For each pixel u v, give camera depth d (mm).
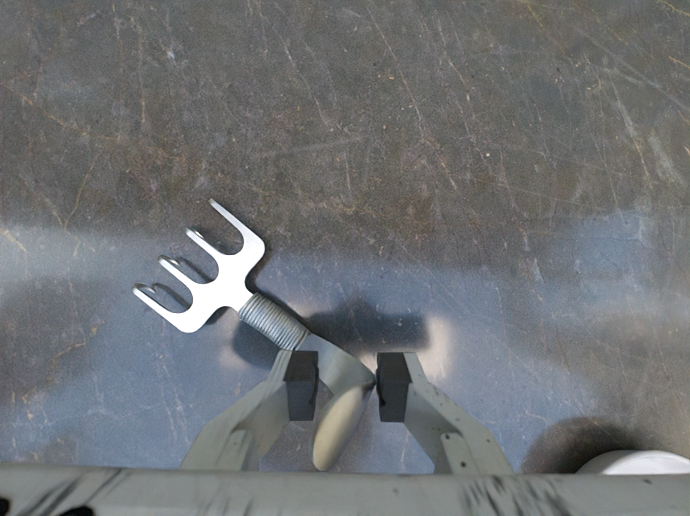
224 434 59
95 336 137
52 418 133
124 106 149
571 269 158
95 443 133
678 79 175
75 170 144
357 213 152
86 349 137
